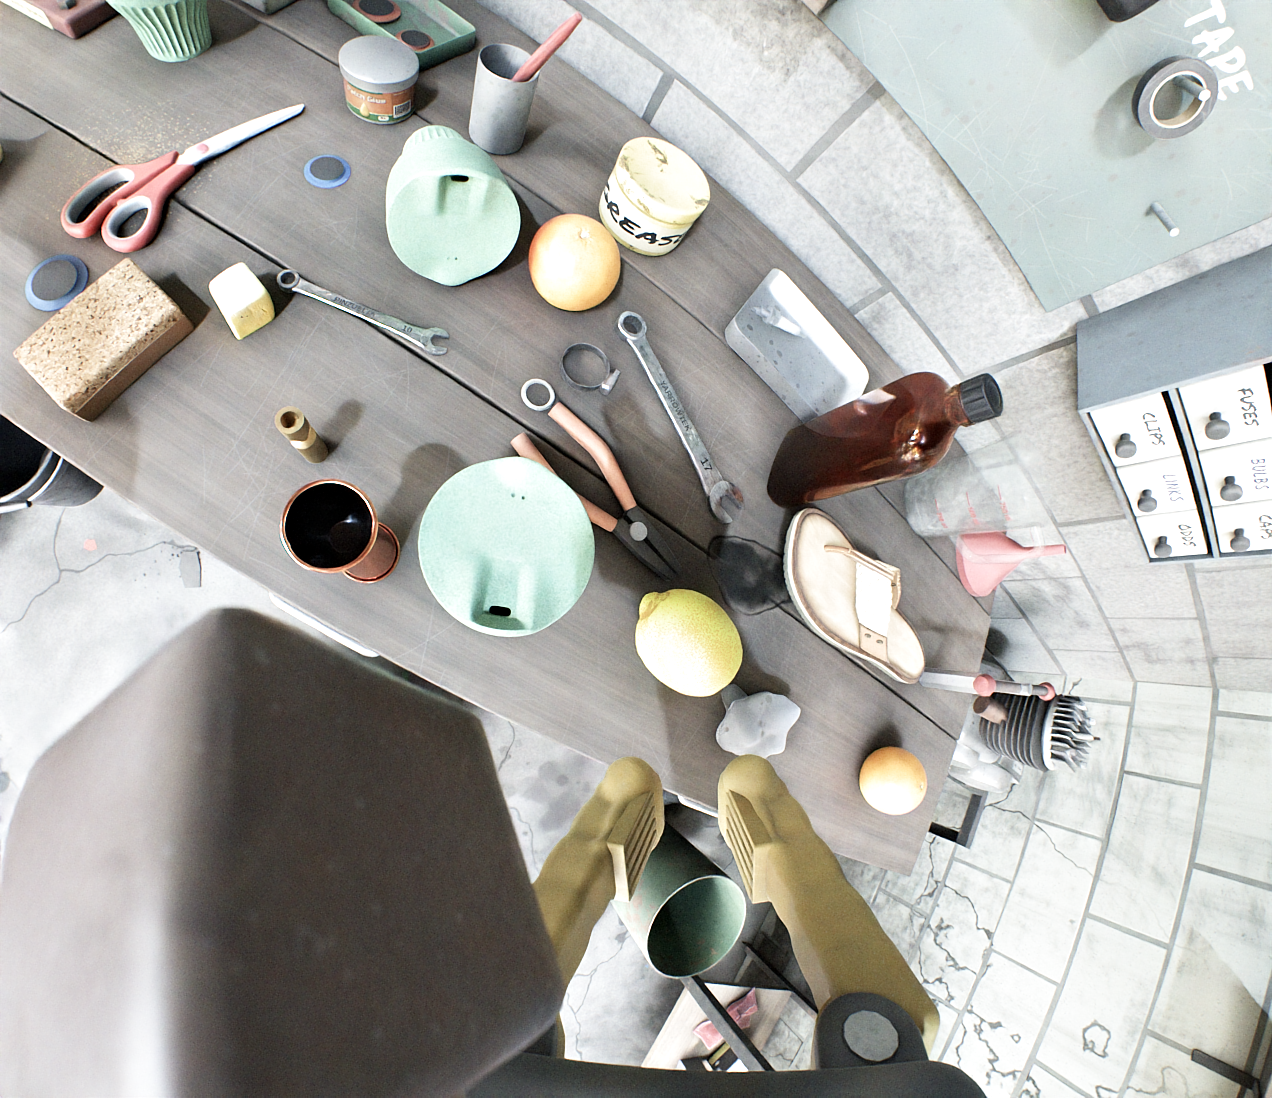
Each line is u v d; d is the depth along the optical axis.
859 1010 0.061
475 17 0.331
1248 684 0.649
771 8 0.281
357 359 0.290
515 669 0.328
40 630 0.682
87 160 0.199
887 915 1.116
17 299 0.185
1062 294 0.362
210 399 0.247
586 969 1.162
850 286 0.509
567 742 0.341
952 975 0.886
